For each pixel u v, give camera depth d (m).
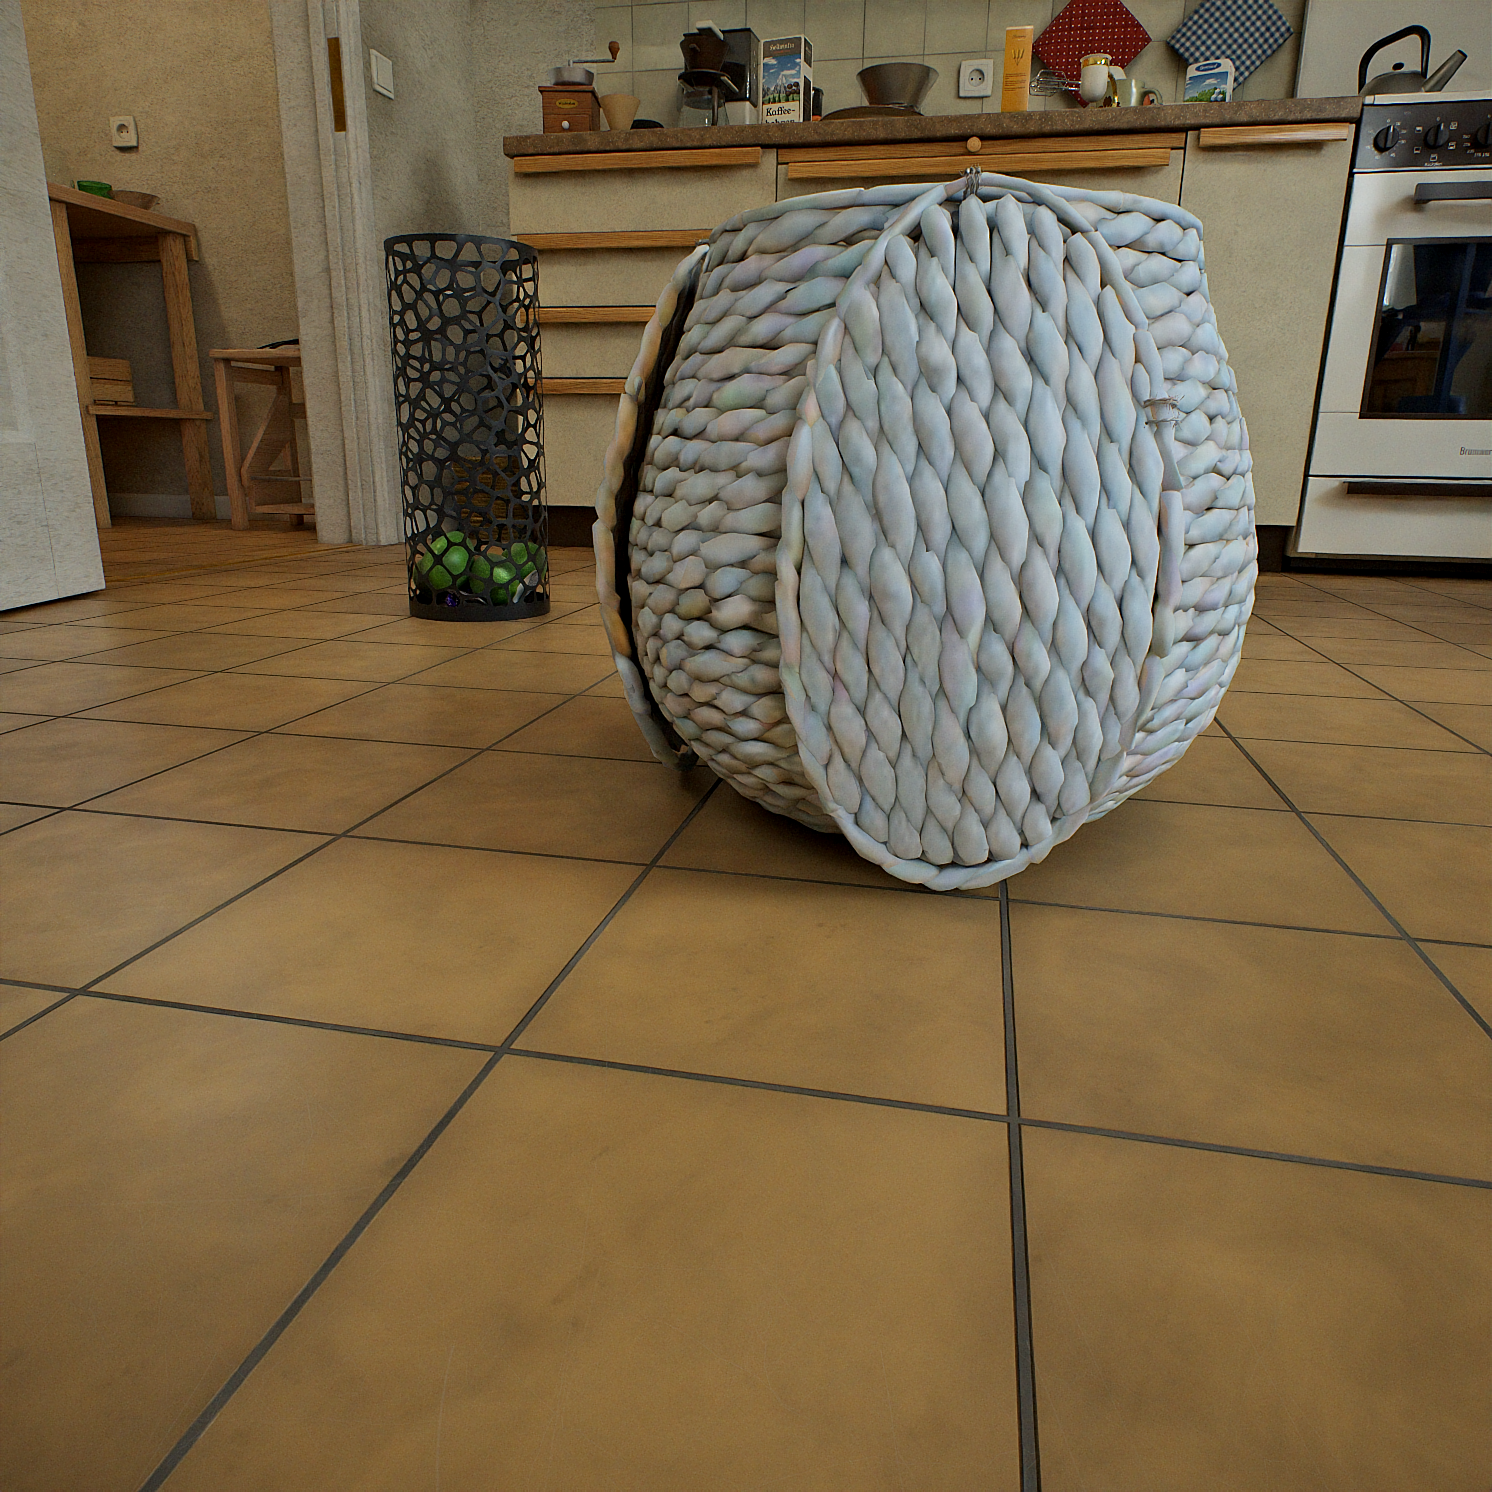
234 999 0.457
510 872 0.598
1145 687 0.521
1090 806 0.604
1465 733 0.936
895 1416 0.264
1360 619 1.593
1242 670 1.197
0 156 1.410
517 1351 0.281
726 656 0.572
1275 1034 0.442
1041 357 0.485
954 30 2.560
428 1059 0.415
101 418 3.314
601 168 2.224
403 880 0.584
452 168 2.748
